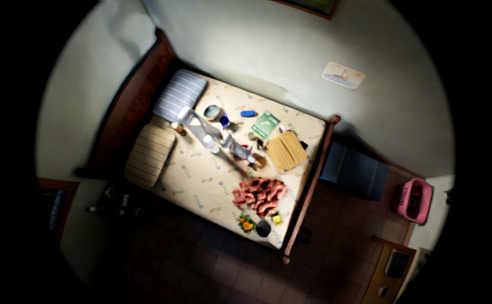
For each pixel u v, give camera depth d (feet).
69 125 3.922
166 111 6.115
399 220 7.171
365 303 5.827
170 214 7.480
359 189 6.474
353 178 6.555
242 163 6.093
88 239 5.814
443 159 5.241
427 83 3.226
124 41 4.459
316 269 6.936
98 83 4.278
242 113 6.282
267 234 5.389
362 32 3.038
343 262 6.949
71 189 4.580
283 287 6.842
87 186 5.139
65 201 4.464
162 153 5.871
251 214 5.783
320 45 3.766
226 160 6.126
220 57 5.683
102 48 3.945
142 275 7.020
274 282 6.890
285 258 5.191
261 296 6.796
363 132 6.298
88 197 5.310
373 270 6.827
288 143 5.333
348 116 5.817
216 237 7.273
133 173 5.763
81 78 3.763
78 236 5.282
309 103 6.106
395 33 2.703
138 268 7.077
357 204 7.367
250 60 5.254
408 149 5.892
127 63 4.893
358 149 7.672
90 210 5.084
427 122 4.249
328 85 4.873
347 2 2.647
